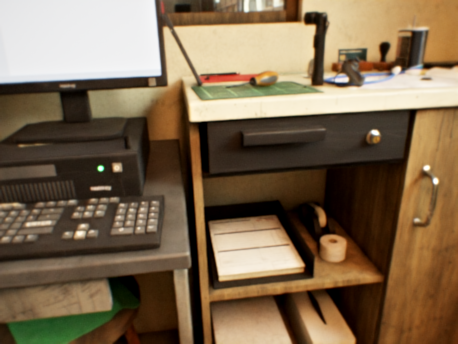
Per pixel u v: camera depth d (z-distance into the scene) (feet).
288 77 3.183
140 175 2.348
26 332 2.602
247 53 3.518
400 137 2.530
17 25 2.519
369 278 3.069
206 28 3.386
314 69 2.645
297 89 2.512
